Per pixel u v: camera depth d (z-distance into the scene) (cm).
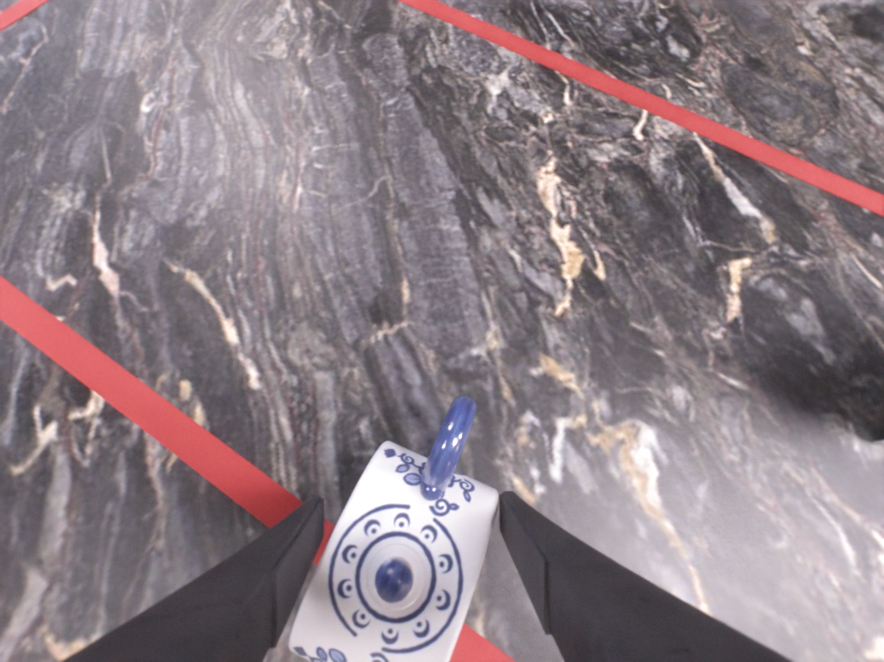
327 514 14.4
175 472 14.9
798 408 15.9
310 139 20.7
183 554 13.9
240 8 24.3
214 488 14.7
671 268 18.2
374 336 16.9
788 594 13.7
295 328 17.0
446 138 20.8
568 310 17.4
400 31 23.7
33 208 19.0
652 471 15.0
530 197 19.5
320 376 16.2
